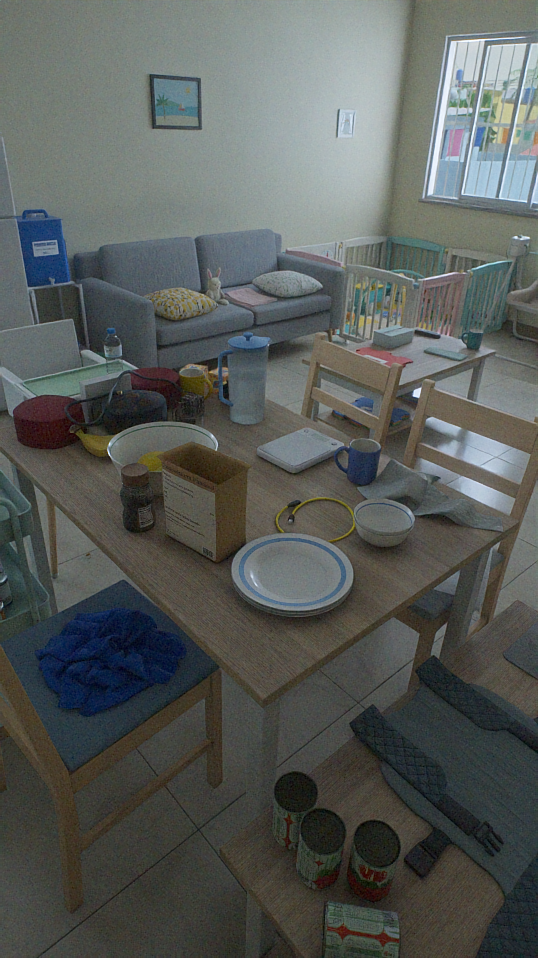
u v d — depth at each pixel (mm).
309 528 1372
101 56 3617
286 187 4905
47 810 1548
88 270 3938
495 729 1259
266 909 970
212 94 4172
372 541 1284
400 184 5657
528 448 1677
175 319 3756
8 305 3264
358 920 893
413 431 1923
